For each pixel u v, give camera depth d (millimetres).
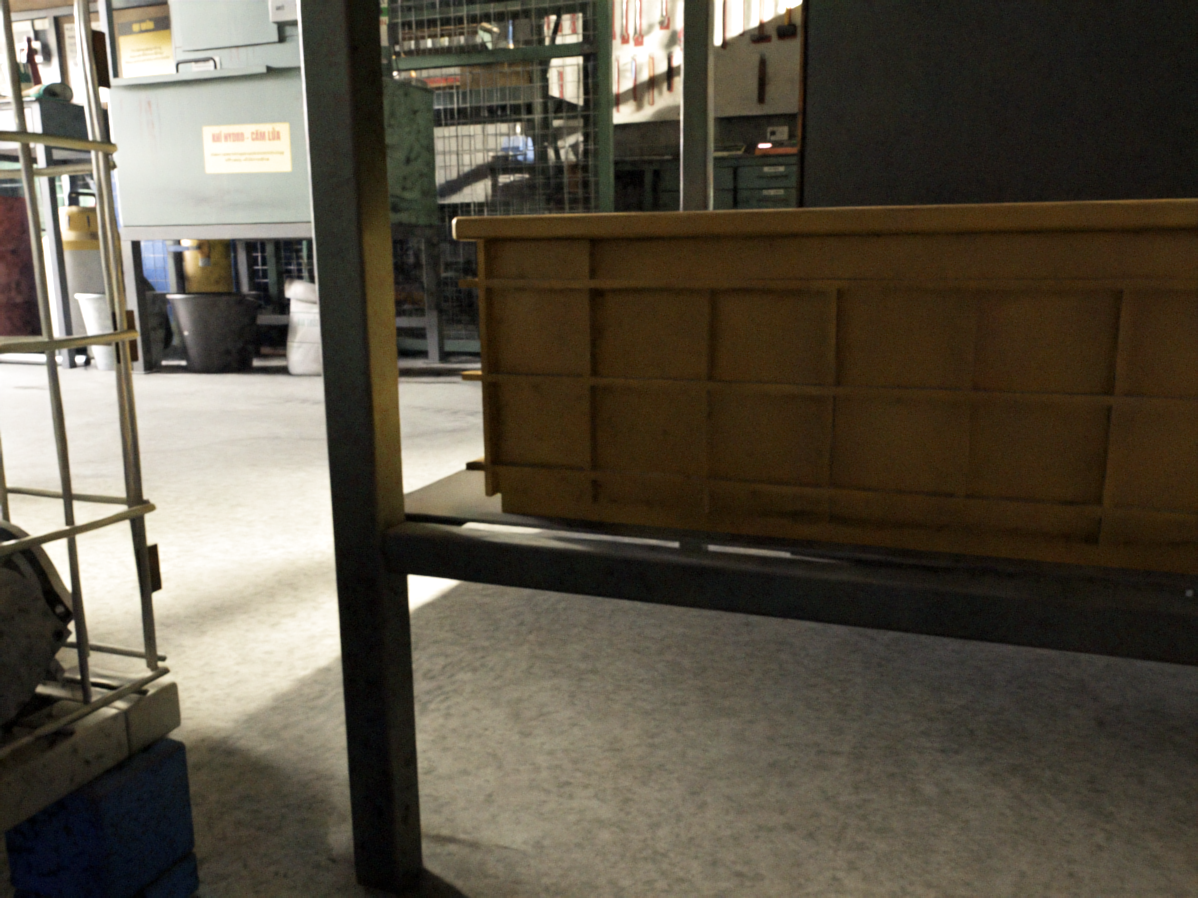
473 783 704
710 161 1124
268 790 698
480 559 521
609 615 1026
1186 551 444
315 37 493
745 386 486
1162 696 828
